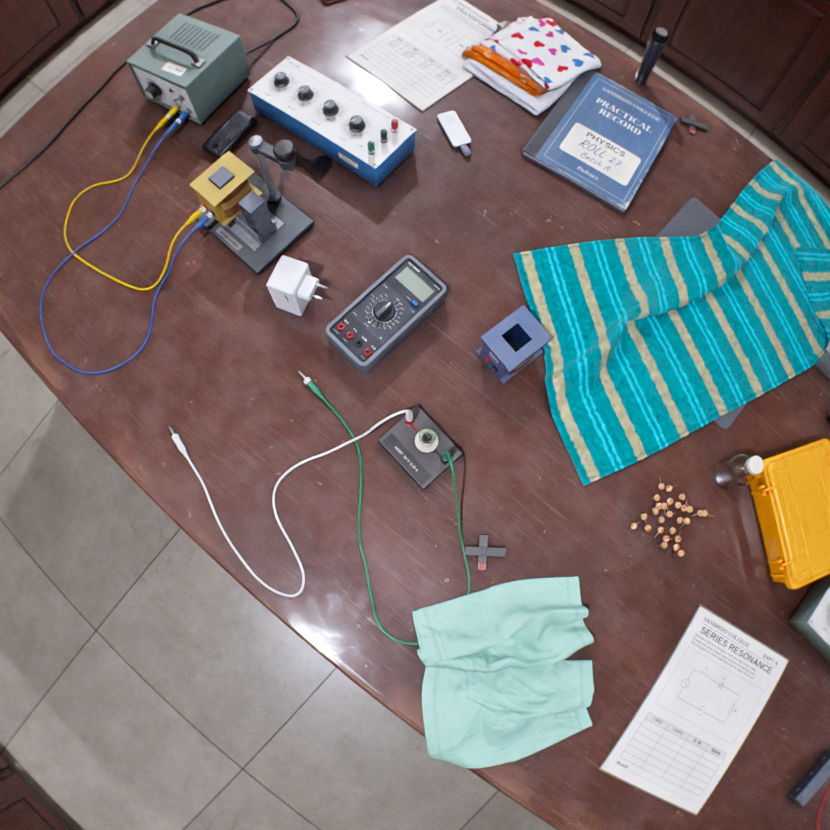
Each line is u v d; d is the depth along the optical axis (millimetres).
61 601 1765
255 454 977
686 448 979
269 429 986
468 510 958
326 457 976
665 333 1019
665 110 1136
